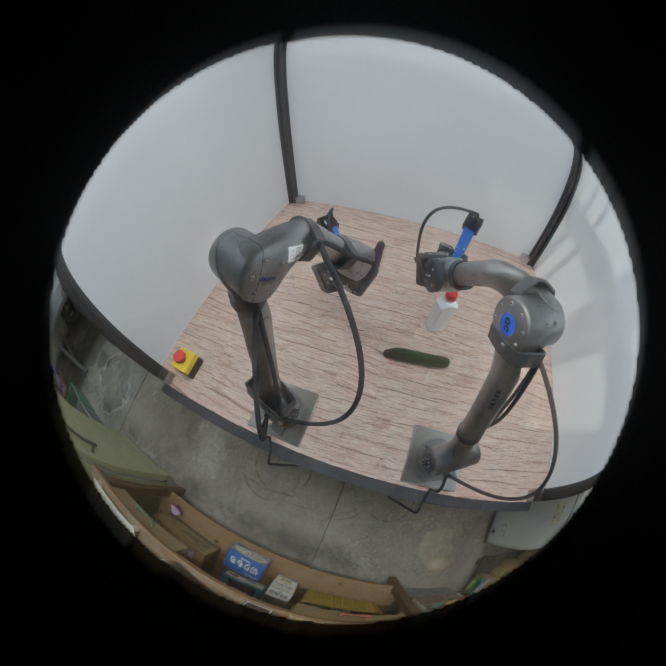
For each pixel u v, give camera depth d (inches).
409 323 29.99
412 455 21.19
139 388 57.52
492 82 14.73
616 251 13.20
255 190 34.25
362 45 16.21
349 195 42.05
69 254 9.57
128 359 62.42
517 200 30.27
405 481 19.88
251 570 27.78
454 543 38.27
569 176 20.71
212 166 23.84
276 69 21.48
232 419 23.32
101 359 61.52
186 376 25.68
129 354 19.40
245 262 8.33
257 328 11.09
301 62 20.91
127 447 39.87
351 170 37.52
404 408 24.31
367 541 40.35
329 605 22.55
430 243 38.84
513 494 18.27
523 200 29.69
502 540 30.40
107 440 33.06
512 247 37.72
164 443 49.79
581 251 22.04
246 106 22.90
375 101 25.75
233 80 17.20
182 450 49.50
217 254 9.00
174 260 24.26
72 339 65.23
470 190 32.90
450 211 37.63
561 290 27.13
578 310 22.35
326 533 41.44
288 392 19.76
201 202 24.95
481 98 19.02
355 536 41.09
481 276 11.75
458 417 23.58
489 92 17.21
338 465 21.25
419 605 20.22
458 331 29.41
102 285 15.32
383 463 21.33
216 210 28.08
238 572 26.91
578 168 17.44
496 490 18.87
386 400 24.81
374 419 23.73
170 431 51.80
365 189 39.96
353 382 25.89
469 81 17.10
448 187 34.12
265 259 8.75
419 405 24.45
